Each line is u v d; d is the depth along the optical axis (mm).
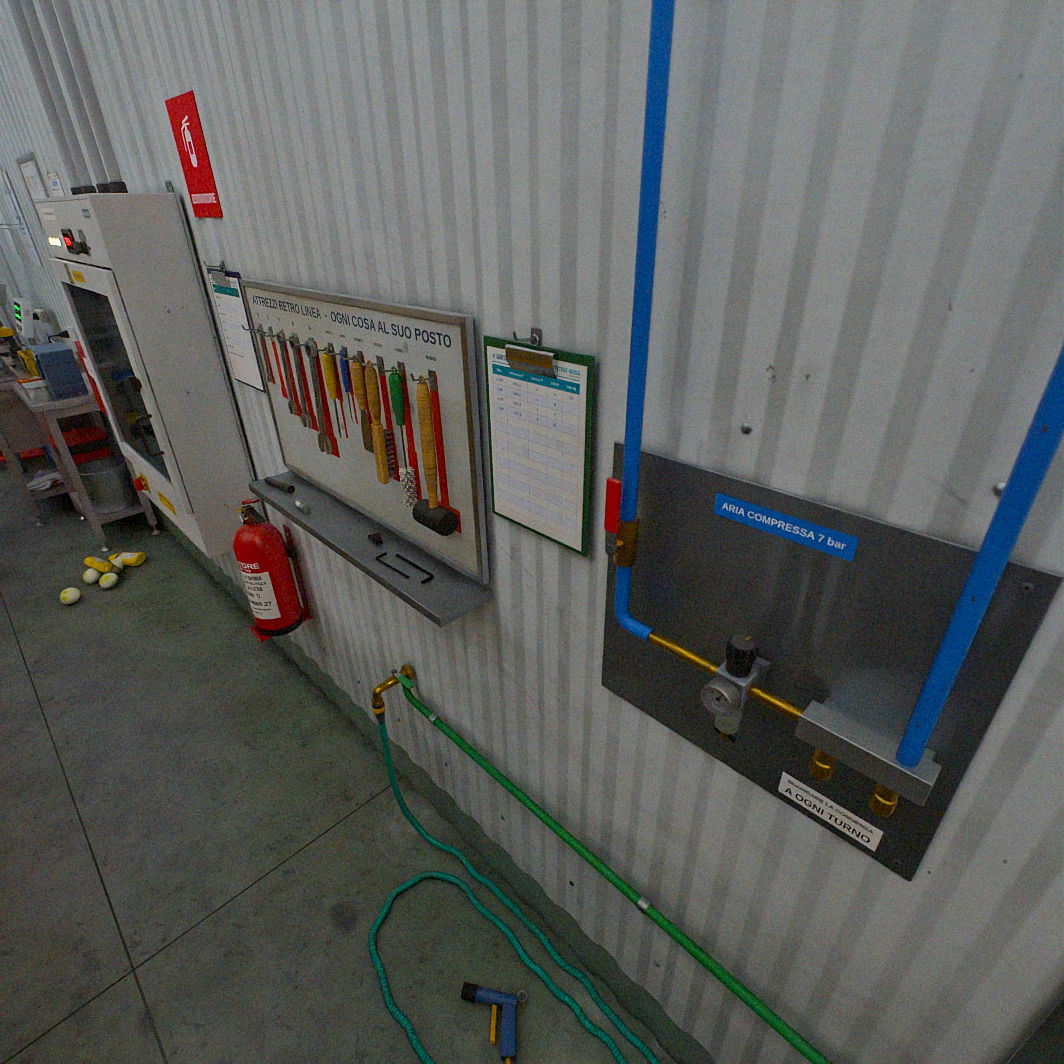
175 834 1912
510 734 1387
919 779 626
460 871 1786
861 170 525
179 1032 1452
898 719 679
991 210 473
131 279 1638
